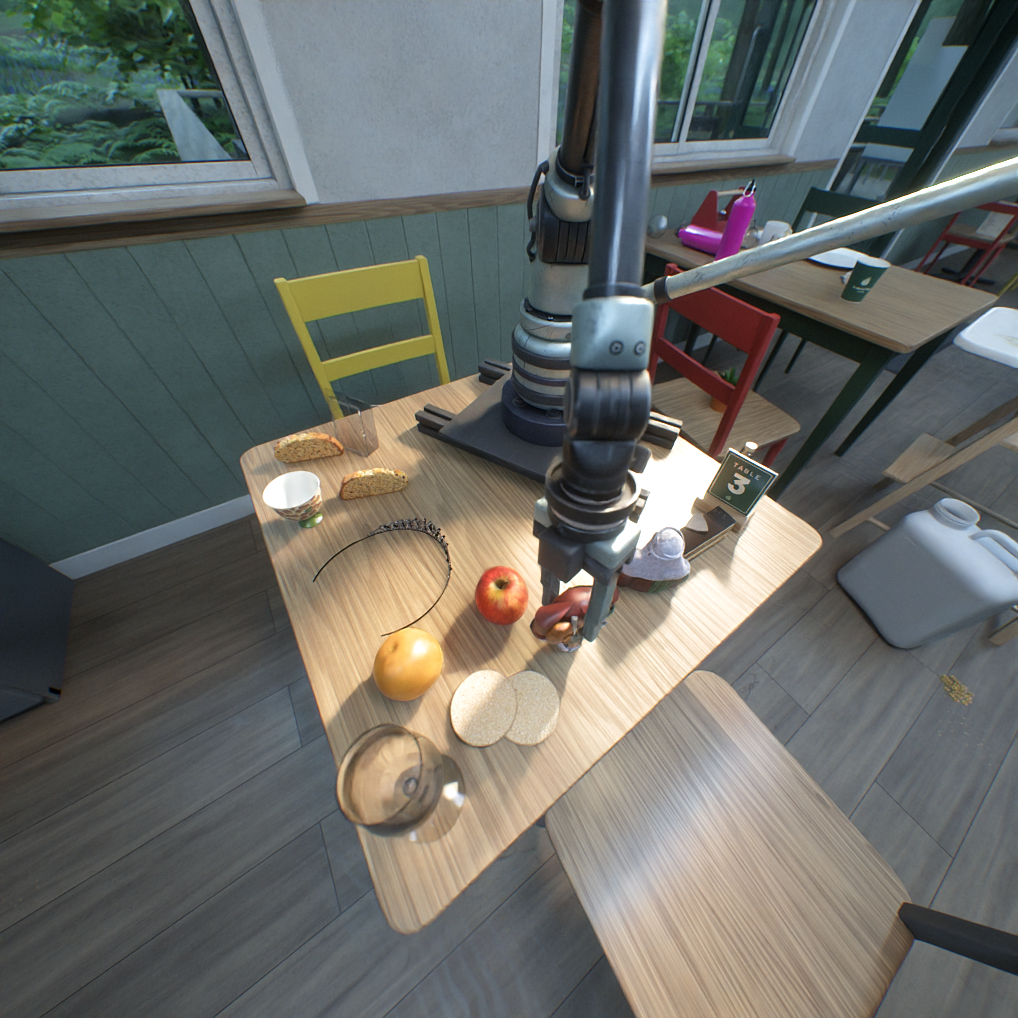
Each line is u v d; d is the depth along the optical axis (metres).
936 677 1.183
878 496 1.699
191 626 1.203
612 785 0.607
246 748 0.997
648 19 0.181
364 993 0.742
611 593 0.334
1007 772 1.023
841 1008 0.469
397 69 0.965
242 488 1.423
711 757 0.637
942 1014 0.750
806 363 2.489
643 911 0.517
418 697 0.415
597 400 0.222
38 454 1.042
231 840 0.879
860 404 2.189
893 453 1.905
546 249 0.429
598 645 0.461
